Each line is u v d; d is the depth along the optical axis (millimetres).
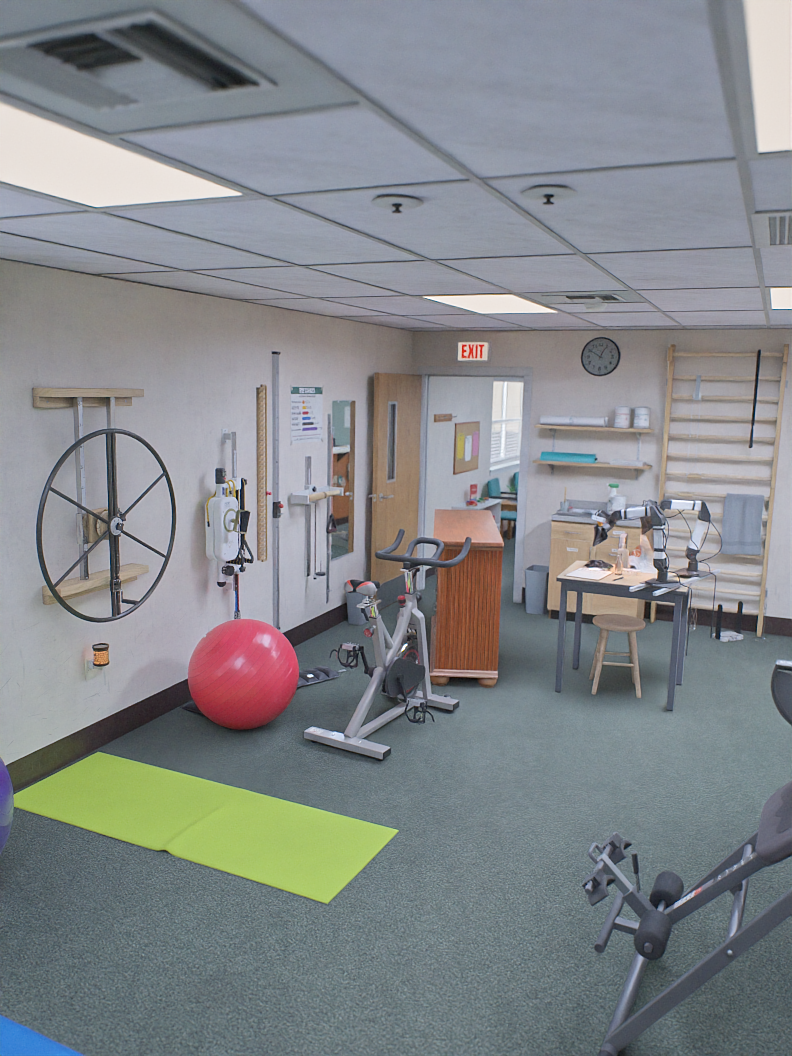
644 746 4662
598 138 1740
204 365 5030
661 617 7243
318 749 4531
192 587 5111
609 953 2938
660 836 3720
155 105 1592
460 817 3846
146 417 4607
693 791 4147
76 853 3485
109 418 4241
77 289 4082
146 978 2764
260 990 2721
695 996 2737
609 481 7264
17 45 1304
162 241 3140
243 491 5325
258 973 2799
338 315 6273
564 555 7028
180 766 4295
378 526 7145
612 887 3329
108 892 3224
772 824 2422
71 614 4230
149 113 1640
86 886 3259
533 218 2543
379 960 2876
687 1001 2714
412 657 5060
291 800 3969
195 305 4905
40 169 2106
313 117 1645
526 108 1563
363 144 1822
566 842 3653
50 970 2792
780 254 3126
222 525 5049
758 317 5697
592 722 4983
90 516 4142
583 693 5458
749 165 1925
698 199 2273
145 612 4739
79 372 4139
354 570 7118
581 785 4184
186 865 3416
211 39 1280
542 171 2016
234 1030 2550
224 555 5092
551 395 7362
